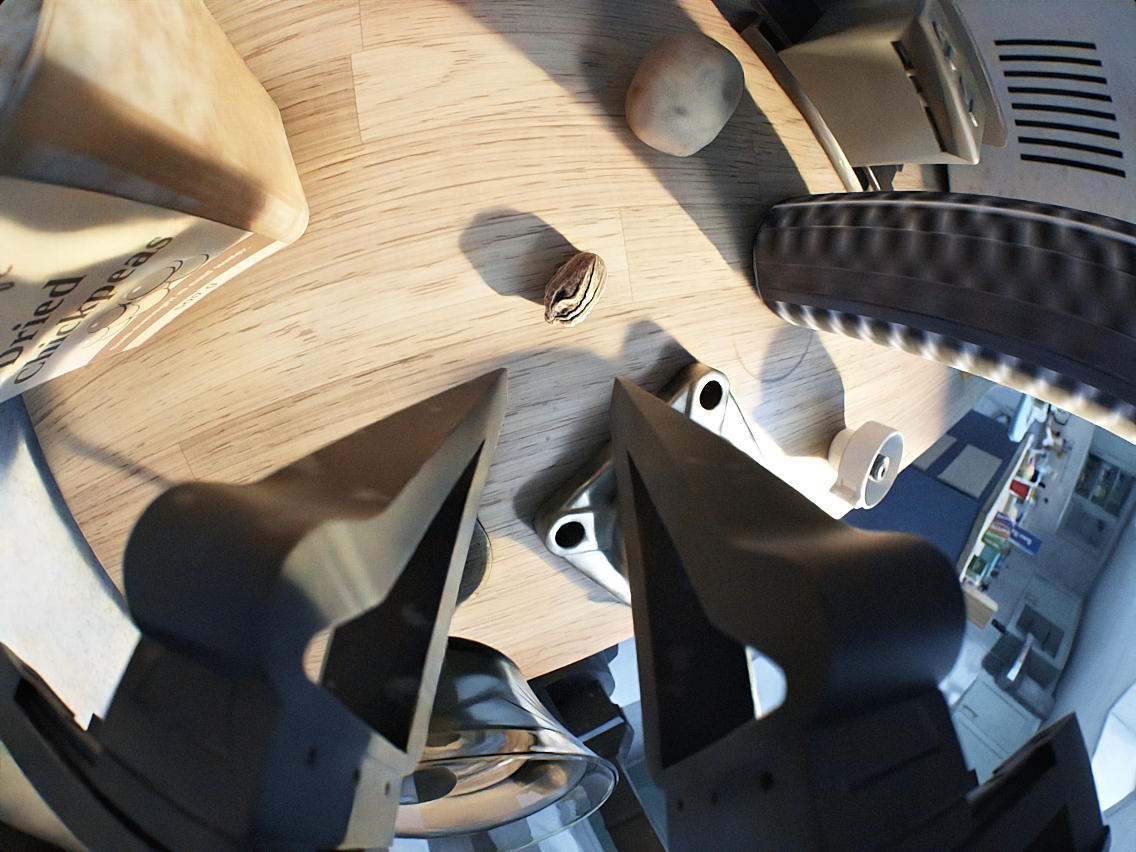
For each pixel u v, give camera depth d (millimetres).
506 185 132
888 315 120
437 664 60
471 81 110
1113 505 1404
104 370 90
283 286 116
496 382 80
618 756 353
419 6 88
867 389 262
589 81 124
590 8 108
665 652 58
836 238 129
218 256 74
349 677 52
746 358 203
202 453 122
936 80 77
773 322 201
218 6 50
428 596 61
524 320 155
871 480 259
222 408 120
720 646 60
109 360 90
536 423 173
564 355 166
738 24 126
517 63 112
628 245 158
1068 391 60
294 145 97
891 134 125
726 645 60
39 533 80
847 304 136
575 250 151
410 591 61
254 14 61
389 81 100
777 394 222
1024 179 138
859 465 225
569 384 172
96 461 97
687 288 175
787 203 160
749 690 56
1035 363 68
